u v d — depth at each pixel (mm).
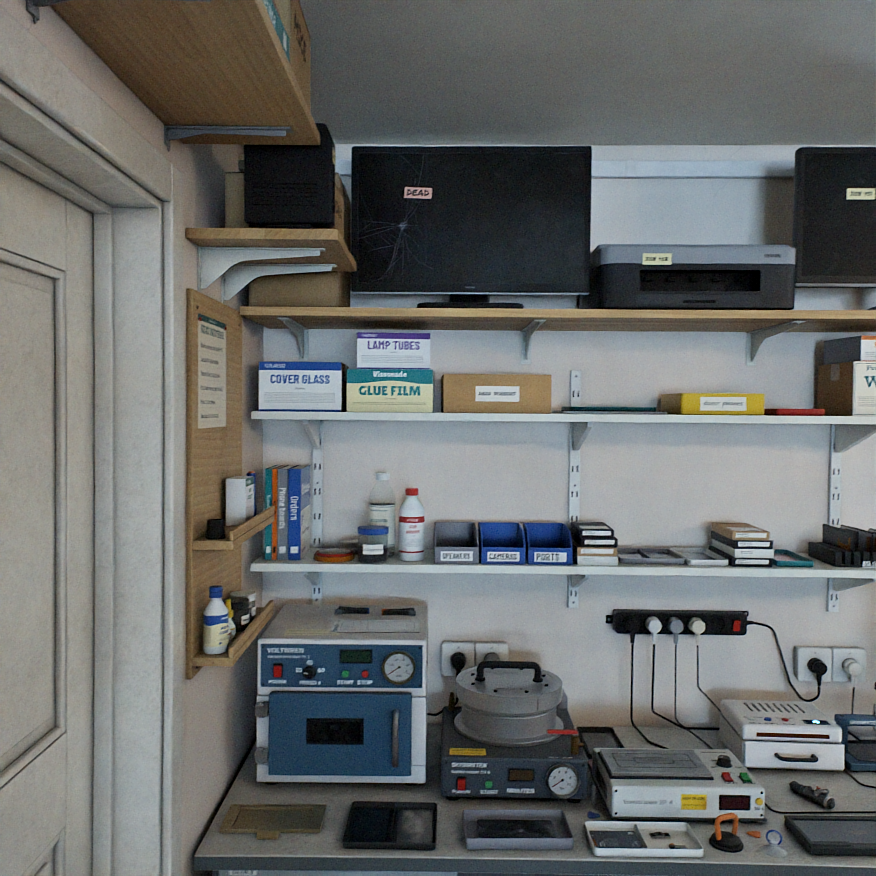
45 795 1253
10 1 920
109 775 1419
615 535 2249
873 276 1970
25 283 1203
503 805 1792
